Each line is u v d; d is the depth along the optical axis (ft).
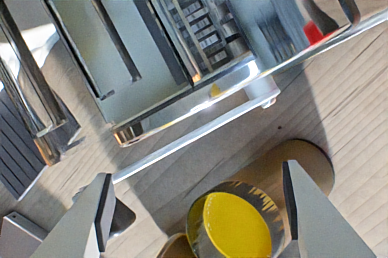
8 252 2.859
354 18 1.454
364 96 2.078
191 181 2.439
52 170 2.713
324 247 0.725
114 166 2.572
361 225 2.199
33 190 2.789
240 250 1.972
